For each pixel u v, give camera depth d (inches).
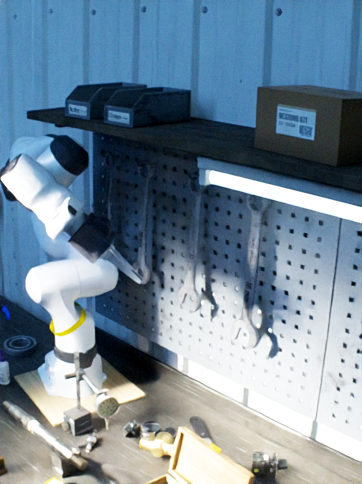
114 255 54.32
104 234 53.62
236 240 61.90
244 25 58.63
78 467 55.98
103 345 81.70
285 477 58.40
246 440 64.08
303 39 54.49
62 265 66.48
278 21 55.88
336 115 43.10
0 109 92.38
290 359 60.14
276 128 47.36
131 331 79.72
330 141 43.94
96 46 74.24
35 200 52.17
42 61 81.50
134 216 71.89
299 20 54.23
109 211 72.14
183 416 68.03
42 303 65.94
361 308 53.38
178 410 69.11
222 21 60.27
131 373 76.30
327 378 57.43
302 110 45.20
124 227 73.56
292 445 62.15
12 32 86.42
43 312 95.56
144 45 68.55
